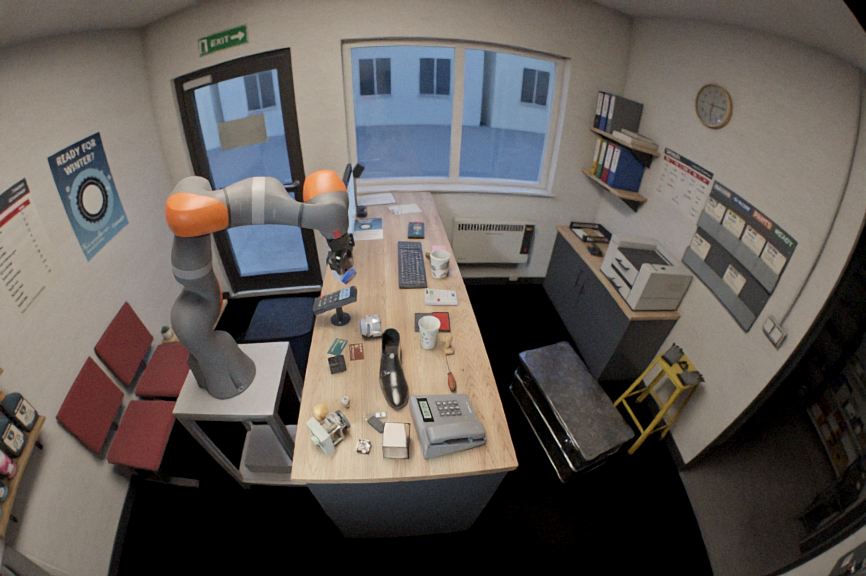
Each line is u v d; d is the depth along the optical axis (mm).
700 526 1377
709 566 1167
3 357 755
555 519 1606
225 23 1389
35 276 958
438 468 920
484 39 1649
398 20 1554
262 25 1465
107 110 1232
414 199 2338
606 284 1971
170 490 1692
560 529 1560
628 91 1756
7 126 521
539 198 2553
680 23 935
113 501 1407
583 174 2375
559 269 2667
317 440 927
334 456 949
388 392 1073
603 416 1686
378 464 931
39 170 846
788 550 949
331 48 1668
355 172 1953
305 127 2067
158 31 1268
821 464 1281
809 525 919
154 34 1274
